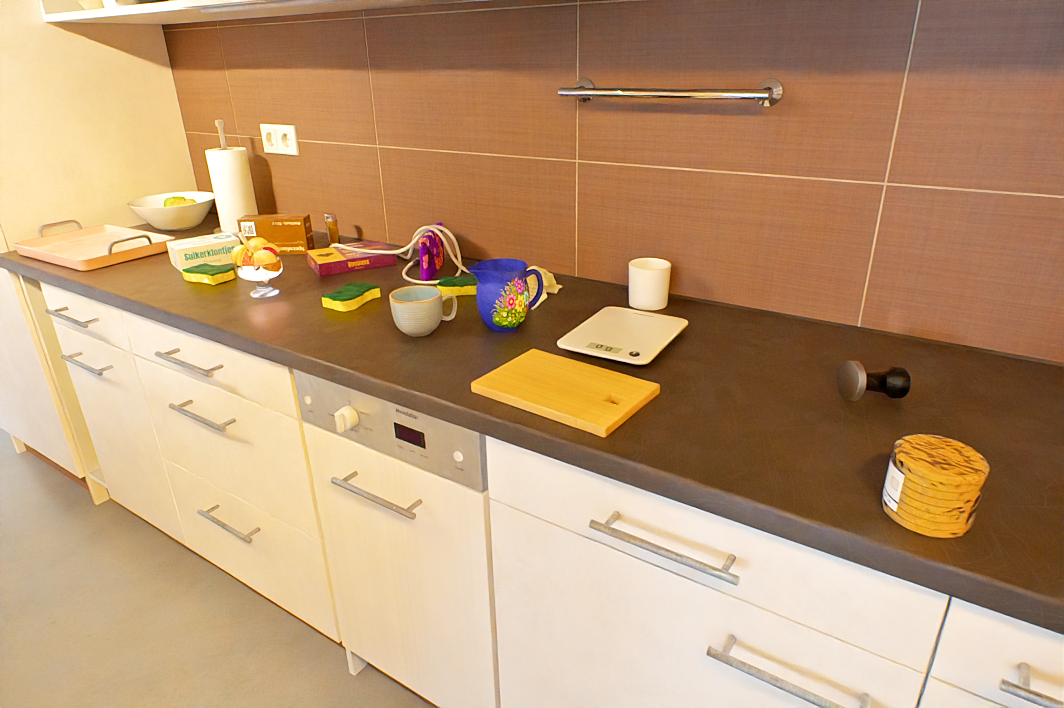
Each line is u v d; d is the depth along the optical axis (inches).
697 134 50.32
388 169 69.22
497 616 45.51
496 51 57.40
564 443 35.50
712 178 50.83
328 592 58.08
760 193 49.24
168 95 84.32
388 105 66.23
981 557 26.76
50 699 60.99
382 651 56.32
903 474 27.88
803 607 31.66
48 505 87.82
